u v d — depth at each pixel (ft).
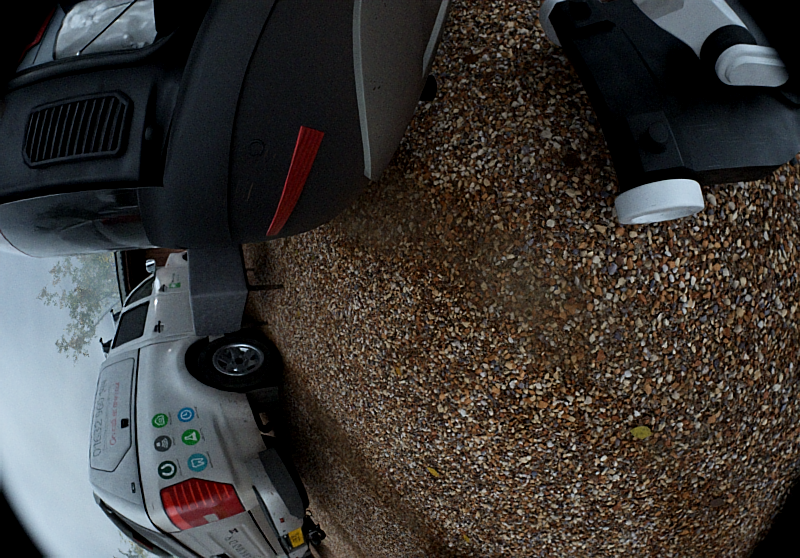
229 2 0.416
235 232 1.360
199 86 0.581
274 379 6.169
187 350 6.016
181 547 1.954
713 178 0.708
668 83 0.654
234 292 5.173
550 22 1.112
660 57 0.610
